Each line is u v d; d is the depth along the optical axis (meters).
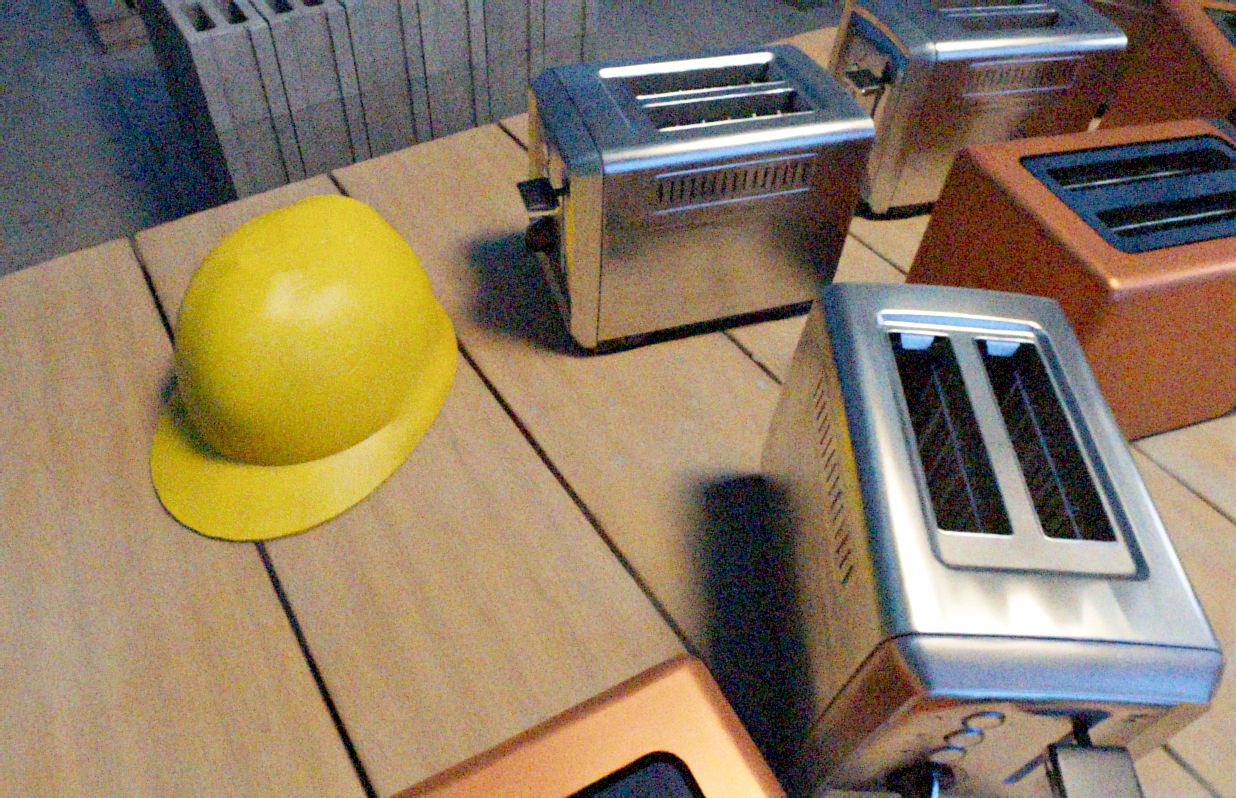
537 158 0.694
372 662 0.506
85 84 2.714
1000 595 0.337
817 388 0.466
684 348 0.712
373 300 0.573
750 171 0.605
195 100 1.695
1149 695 0.317
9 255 2.075
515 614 0.534
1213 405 0.652
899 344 0.463
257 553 0.556
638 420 0.653
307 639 0.515
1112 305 0.493
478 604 0.537
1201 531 0.598
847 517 0.391
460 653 0.513
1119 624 0.329
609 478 0.613
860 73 0.785
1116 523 0.371
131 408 0.639
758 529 0.587
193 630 0.515
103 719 0.472
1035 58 0.751
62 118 2.556
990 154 0.587
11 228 2.154
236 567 0.547
